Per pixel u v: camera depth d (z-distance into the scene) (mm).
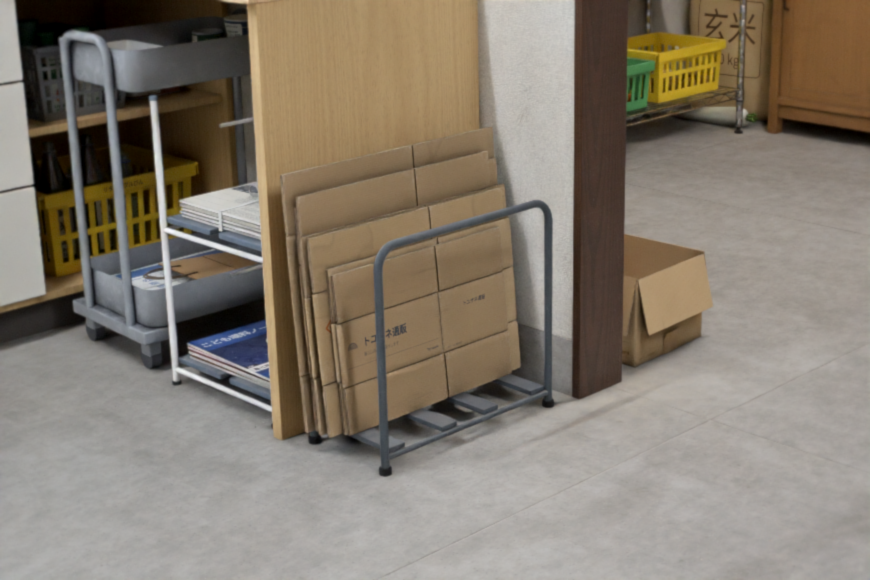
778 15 5082
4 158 3165
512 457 2705
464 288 2853
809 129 5272
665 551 2355
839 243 3936
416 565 2330
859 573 2273
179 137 3752
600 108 2806
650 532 2417
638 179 4634
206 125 3652
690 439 2762
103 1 3865
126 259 3088
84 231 3203
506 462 2685
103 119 3360
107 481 2642
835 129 5264
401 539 2413
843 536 2388
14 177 3192
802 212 4233
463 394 2875
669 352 3195
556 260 2918
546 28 2794
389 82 2790
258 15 2547
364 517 2490
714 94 5100
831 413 2862
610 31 2778
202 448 2770
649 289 3079
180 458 2730
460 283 2846
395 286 2731
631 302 3058
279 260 2698
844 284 3608
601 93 2798
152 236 3604
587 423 2843
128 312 3123
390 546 2392
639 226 4130
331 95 2699
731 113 5300
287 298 2730
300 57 2631
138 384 3083
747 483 2580
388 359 2740
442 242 2810
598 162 2836
